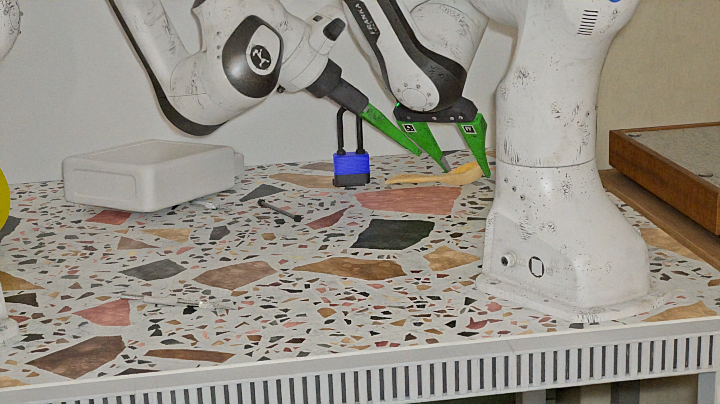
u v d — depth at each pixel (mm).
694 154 1758
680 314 1189
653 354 1152
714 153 1759
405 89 1377
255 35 1434
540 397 1995
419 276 1328
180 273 1371
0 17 1103
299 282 1325
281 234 1502
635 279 1212
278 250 1439
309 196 1670
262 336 1176
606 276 1193
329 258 1402
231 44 1420
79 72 1774
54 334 1204
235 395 1091
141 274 1374
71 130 1796
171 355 1139
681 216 1698
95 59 1772
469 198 1627
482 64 1870
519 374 1135
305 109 1844
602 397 2116
